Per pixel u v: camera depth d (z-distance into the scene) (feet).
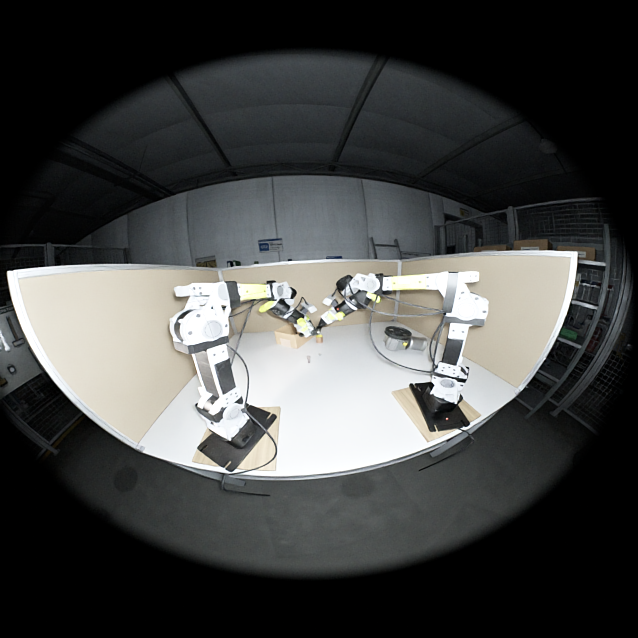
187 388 1.552
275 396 1.509
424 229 5.578
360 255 5.865
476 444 1.574
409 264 2.922
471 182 7.370
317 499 1.260
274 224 5.096
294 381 1.767
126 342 0.945
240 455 0.737
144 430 0.766
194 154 5.236
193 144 4.199
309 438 0.976
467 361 1.668
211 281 2.659
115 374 0.748
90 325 0.612
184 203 4.209
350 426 1.070
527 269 0.803
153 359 1.228
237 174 9.236
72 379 0.364
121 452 1.255
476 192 8.706
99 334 0.685
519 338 0.974
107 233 3.809
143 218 4.058
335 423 1.120
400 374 1.704
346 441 0.920
